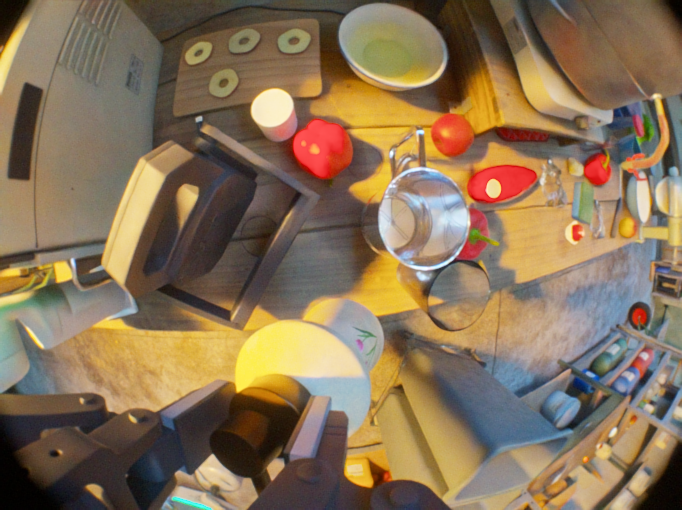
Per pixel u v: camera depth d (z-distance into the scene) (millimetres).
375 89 390
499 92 290
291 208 312
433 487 515
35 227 114
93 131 194
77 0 82
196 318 386
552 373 1477
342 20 305
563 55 193
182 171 172
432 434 672
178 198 221
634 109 335
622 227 469
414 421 897
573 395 1396
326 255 402
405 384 1020
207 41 334
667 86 84
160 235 221
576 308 1447
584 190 422
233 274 388
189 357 1165
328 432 58
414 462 660
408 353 1132
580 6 120
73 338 1048
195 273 295
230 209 306
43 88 95
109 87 207
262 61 350
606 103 199
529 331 1389
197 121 356
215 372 1187
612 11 84
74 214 173
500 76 288
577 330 1475
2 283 460
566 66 202
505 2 230
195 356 1169
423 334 1291
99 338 1083
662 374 657
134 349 1121
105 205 230
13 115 65
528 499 533
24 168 93
